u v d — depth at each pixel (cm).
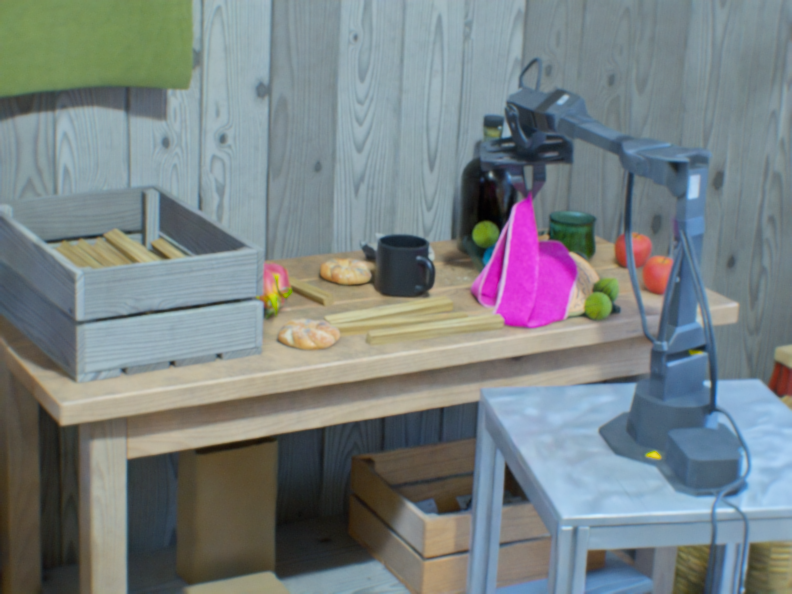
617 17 344.1
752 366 390.7
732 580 308.2
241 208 317.4
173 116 305.6
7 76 281.1
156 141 305.5
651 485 257.4
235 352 273.9
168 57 291.7
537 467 261.4
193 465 308.4
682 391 268.6
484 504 293.0
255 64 310.0
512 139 294.2
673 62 354.0
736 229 375.8
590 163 351.8
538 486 257.5
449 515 310.7
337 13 315.5
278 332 286.4
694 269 264.1
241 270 270.0
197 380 265.0
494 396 287.0
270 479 313.9
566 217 332.4
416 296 306.8
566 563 248.5
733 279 379.8
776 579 336.2
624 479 258.9
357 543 334.2
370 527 329.0
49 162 297.3
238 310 271.9
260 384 269.1
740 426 280.1
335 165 324.0
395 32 321.5
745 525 249.2
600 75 346.4
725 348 384.9
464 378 291.9
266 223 321.4
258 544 316.6
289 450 338.4
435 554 311.0
